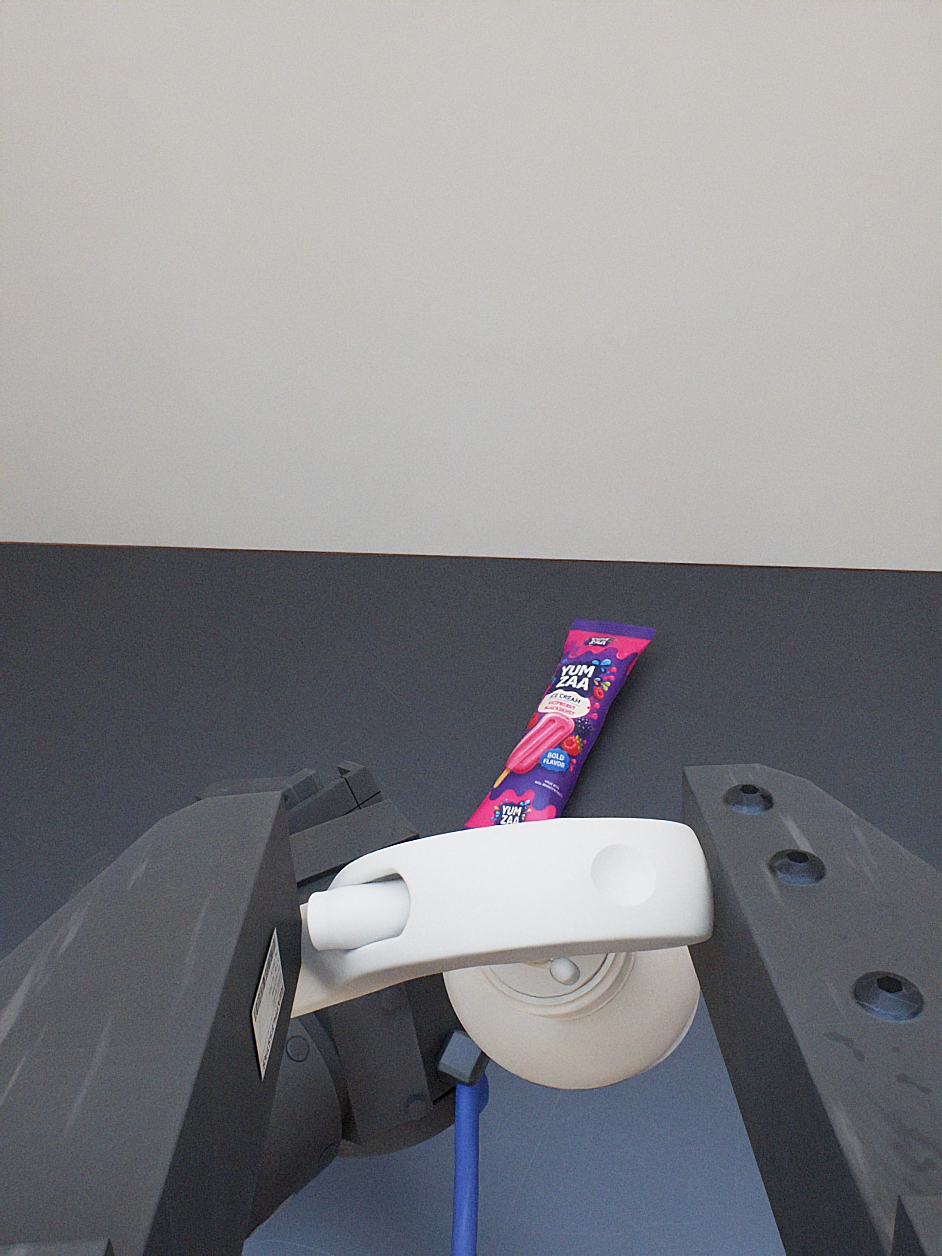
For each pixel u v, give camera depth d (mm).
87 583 828
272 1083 122
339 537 817
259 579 814
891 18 515
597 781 655
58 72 590
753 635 730
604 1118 515
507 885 110
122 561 843
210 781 681
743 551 770
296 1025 258
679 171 581
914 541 742
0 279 692
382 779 670
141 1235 78
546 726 651
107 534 850
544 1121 517
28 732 723
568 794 627
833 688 691
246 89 582
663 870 115
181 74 581
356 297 665
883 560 758
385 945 114
